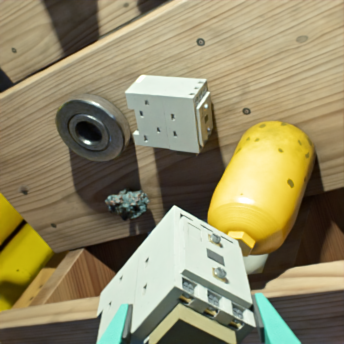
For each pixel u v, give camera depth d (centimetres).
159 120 60.8
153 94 58.9
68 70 66.8
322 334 53.3
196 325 23.6
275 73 57.2
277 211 50.9
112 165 74.6
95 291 88.9
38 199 85.2
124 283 30.5
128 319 25.4
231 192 52.1
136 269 30.1
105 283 91.1
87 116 66.8
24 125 75.7
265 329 23.4
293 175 54.9
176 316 23.7
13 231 160.3
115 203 72.9
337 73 54.8
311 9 51.7
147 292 26.4
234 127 63.4
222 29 56.2
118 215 80.8
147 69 62.6
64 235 88.8
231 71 58.9
